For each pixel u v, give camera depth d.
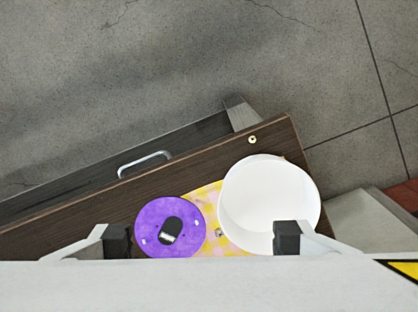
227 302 0.094
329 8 1.428
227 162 0.668
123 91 1.503
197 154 0.664
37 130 1.541
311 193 0.630
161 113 1.526
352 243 1.270
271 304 0.093
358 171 1.593
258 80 1.494
